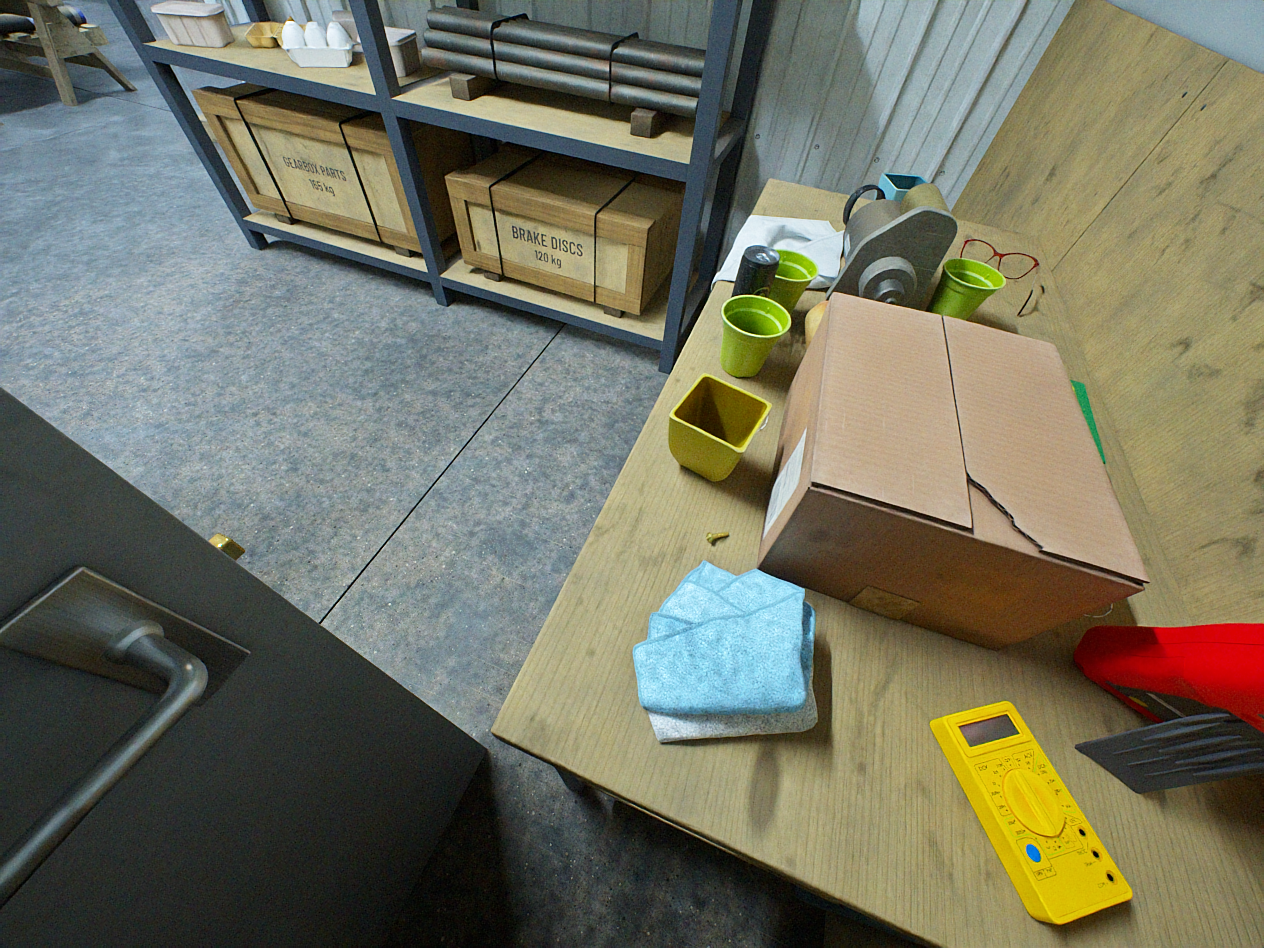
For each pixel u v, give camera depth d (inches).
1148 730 13.73
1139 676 14.46
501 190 67.94
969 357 18.40
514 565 55.30
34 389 66.96
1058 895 12.53
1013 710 15.35
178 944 15.48
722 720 14.69
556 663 16.13
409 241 80.67
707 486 21.35
